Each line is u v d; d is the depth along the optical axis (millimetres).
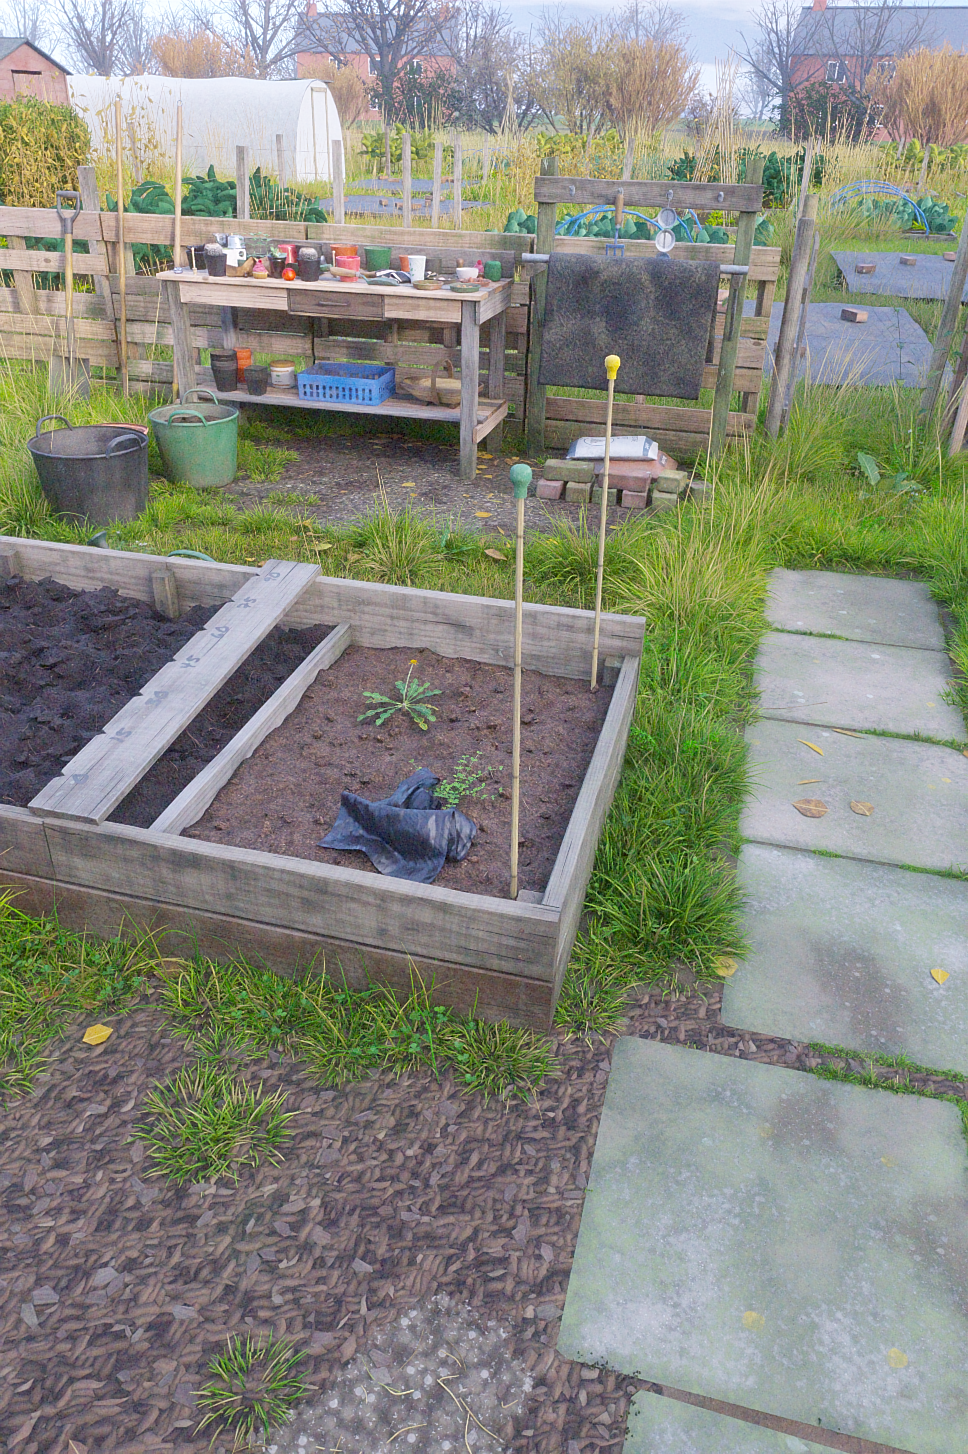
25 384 5829
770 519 4231
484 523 4294
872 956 2109
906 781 2675
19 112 12708
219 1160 1635
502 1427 1336
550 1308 1469
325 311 4599
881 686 3127
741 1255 1545
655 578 3638
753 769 2707
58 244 8256
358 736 2398
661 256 4494
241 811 2152
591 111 46984
